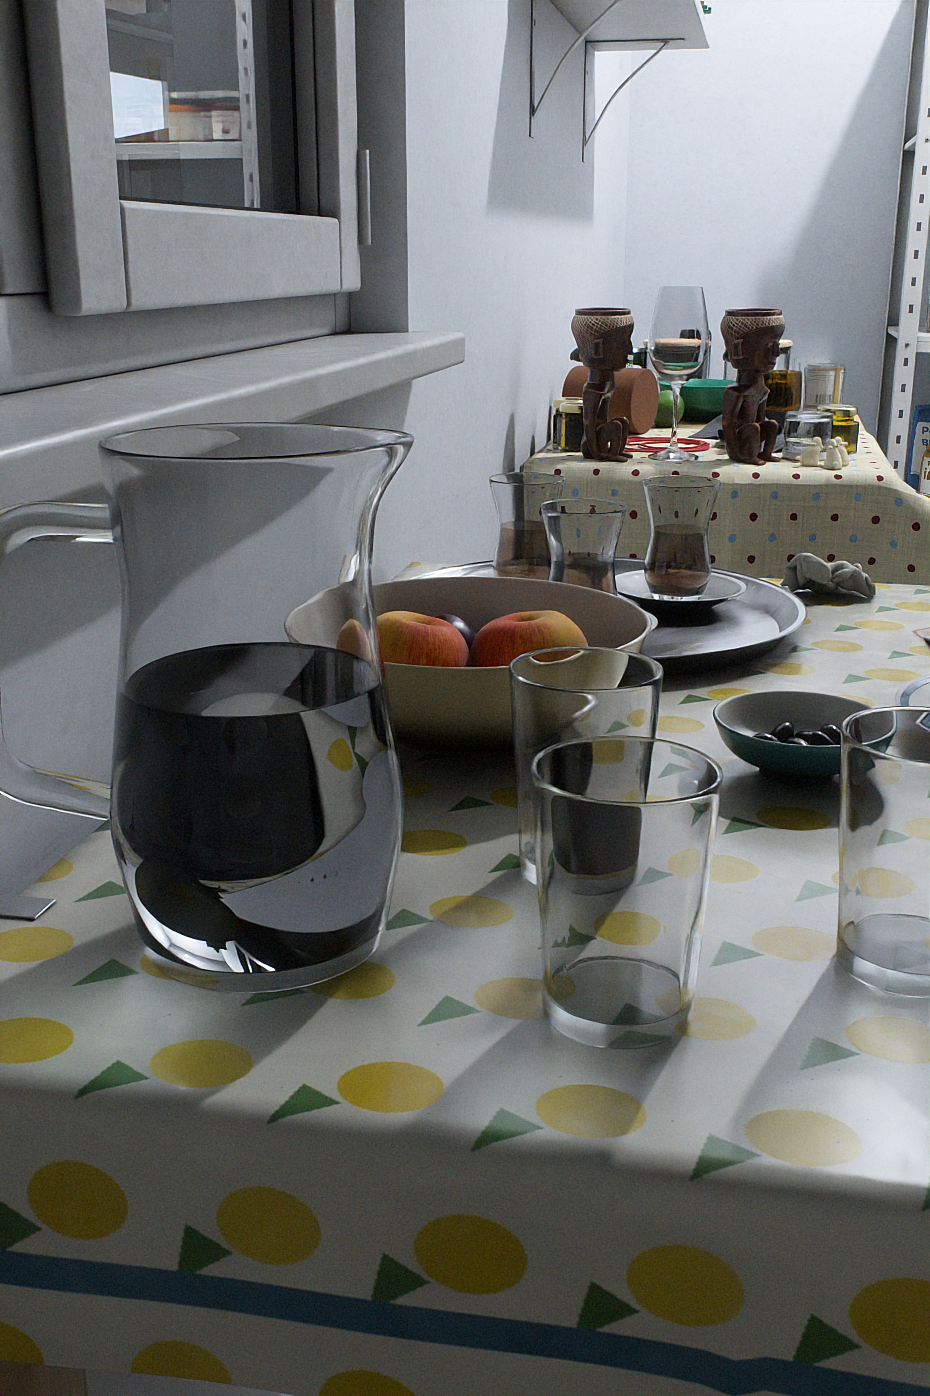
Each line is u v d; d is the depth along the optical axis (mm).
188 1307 475
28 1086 470
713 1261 428
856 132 2937
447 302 1446
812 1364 432
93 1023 507
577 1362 451
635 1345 444
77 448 584
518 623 774
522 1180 434
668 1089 467
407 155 1254
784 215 3016
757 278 3067
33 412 642
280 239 1040
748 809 702
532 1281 445
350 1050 490
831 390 2458
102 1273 477
